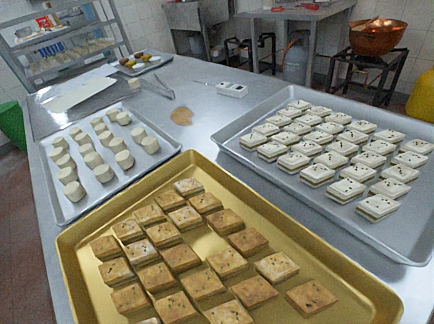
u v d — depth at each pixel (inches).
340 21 73.51
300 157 15.41
